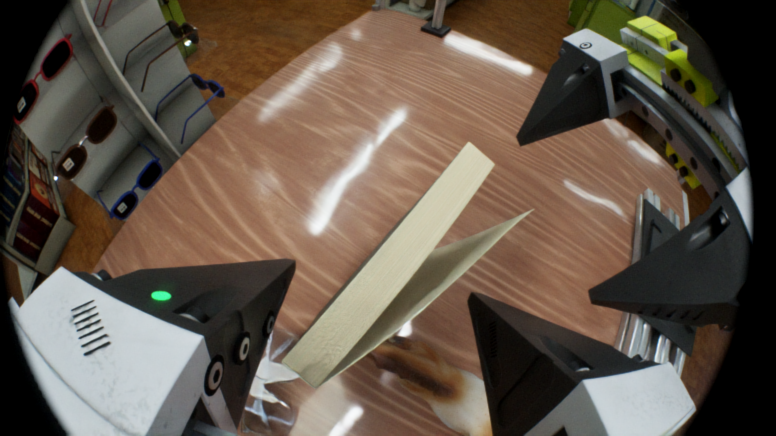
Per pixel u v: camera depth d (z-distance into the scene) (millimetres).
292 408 278
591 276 355
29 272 883
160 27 384
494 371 75
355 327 86
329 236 373
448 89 510
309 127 455
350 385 294
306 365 81
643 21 84
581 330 320
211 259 352
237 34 2062
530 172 431
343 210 390
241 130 452
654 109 83
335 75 518
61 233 1097
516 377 62
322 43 574
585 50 111
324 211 389
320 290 342
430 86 511
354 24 618
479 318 95
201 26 2210
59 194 1296
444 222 99
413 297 118
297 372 81
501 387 67
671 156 90
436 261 167
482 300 95
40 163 1114
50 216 994
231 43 1991
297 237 371
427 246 96
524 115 492
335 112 471
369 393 290
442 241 375
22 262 771
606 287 76
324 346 84
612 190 427
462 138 455
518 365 63
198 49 1985
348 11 2216
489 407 69
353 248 367
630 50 98
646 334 273
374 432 270
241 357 54
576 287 348
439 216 99
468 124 470
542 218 395
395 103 485
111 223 1242
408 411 282
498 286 349
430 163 429
